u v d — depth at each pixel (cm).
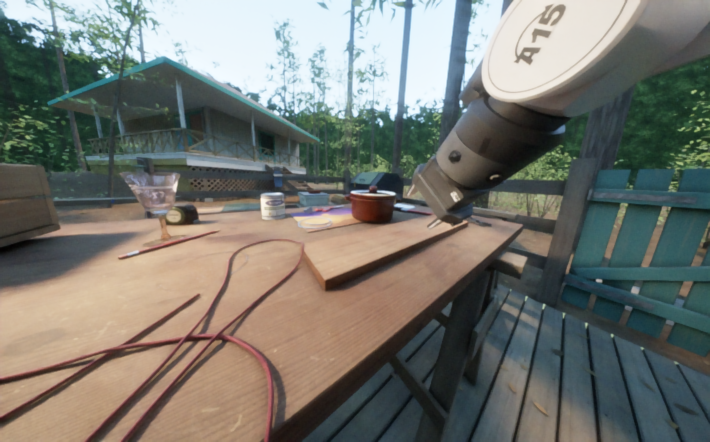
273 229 46.3
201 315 16.9
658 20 6.1
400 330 16.3
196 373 11.8
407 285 23.4
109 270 23.7
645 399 59.6
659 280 76.8
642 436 50.2
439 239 42.9
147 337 14.3
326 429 52.1
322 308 18.7
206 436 8.9
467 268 28.6
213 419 9.6
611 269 88.8
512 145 12.6
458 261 31.1
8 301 16.8
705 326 67.5
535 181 119.6
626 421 53.8
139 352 13.0
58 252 27.9
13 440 7.9
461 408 58.1
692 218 70.9
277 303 19.1
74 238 34.2
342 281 23.3
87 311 16.5
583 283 97.2
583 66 7.1
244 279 23.3
